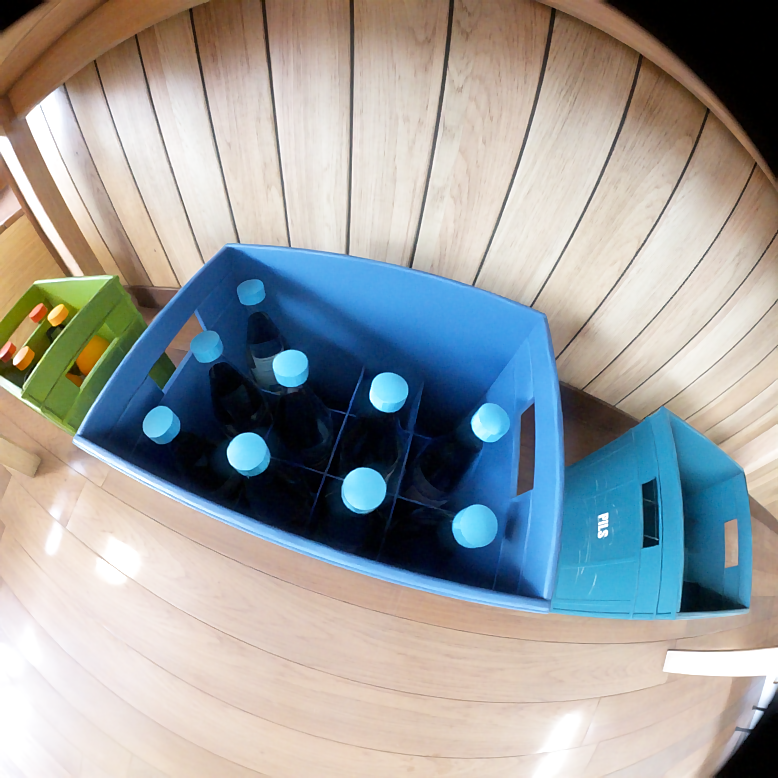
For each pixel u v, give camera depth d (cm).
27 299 33.8
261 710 35.2
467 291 27.2
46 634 37.2
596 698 28.5
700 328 21.6
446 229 35.4
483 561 25.1
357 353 43.2
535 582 15.9
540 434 21.9
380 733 32.8
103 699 32.8
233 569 46.2
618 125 9.3
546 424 21.2
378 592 44.1
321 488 37.1
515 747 27.5
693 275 16.9
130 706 33.1
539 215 26.8
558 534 16.0
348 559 16.3
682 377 30.9
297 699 36.3
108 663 36.7
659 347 30.6
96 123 23.6
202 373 36.5
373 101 21.1
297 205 39.3
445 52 12.1
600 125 11.0
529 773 23.2
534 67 9.1
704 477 27.4
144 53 12.7
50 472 54.1
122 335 34.6
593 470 39.9
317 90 20.9
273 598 44.1
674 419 24.4
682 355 27.9
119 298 31.7
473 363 36.2
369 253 44.3
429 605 42.7
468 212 31.5
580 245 26.9
